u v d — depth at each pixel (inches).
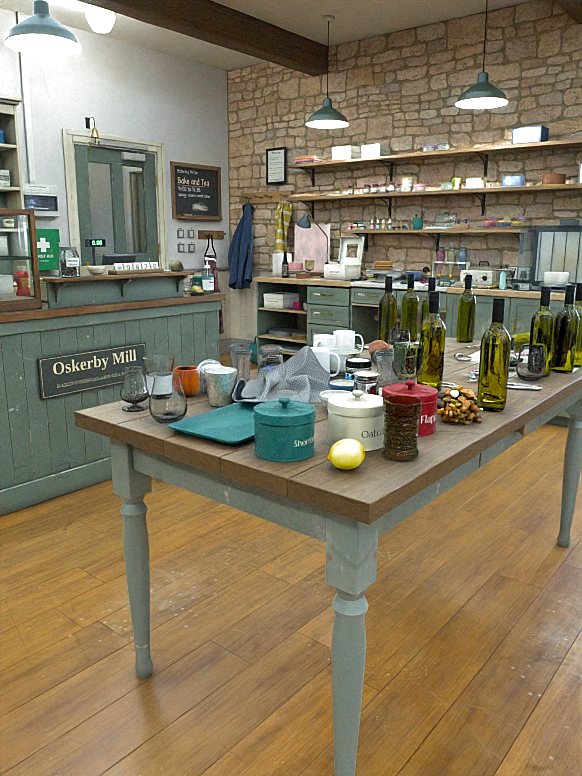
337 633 48.60
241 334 268.67
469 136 193.28
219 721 63.71
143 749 60.03
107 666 71.95
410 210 210.19
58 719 63.73
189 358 141.53
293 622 80.59
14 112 175.32
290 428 48.23
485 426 58.20
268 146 244.34
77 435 121.75
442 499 119.07
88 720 63.66
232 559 96.59
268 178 244.83
